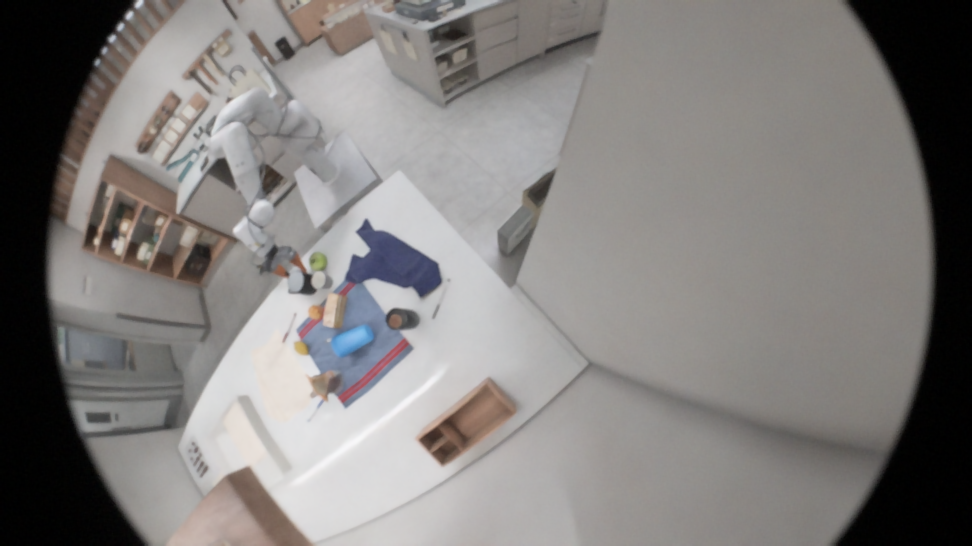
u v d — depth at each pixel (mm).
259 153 1431
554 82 2187
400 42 1616
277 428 689
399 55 1829
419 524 448
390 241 821
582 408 533
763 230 80
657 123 100
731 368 158
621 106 110
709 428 206
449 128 2064
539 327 766
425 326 779
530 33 1878
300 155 772
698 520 111
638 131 114
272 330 787
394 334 775
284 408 707
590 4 1827
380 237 818
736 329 133
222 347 1660
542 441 526
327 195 980
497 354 752
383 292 809
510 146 1991
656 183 129
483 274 811
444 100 2038
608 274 263
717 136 76
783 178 57
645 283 211
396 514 574
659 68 76
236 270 1846
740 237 96
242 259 1870
